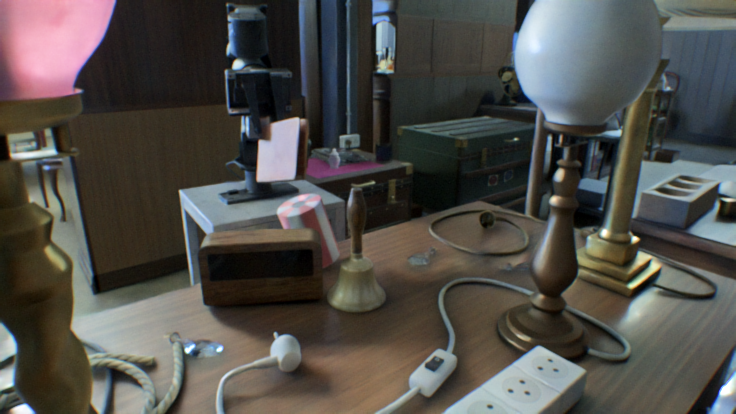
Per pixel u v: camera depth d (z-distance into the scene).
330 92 2.648
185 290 0.648
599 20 0.388
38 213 0.176
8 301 0.171
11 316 0.177
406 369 0.493
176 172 2.285
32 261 0.173
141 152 2.155
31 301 0.177
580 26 0.394
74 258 2.553
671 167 4.892
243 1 2.281
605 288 0.667
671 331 0.564
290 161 0.623
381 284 0.675
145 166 2.182
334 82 2.599
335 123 2.669
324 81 2.674
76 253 2.617
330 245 0.702
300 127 0.630
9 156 0.168
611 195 0.677
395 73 3.050
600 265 0.680
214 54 2.257
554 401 0.403
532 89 0.449
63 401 0.194
